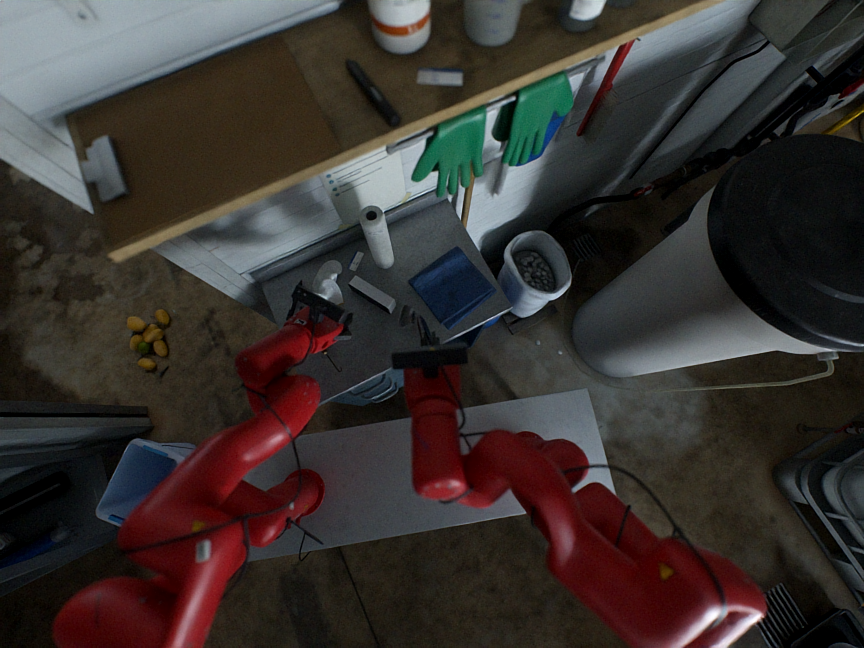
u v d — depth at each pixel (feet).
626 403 5.950
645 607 1.363
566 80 1.944
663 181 5.390
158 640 1.314
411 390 1.905
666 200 6.861
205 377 6.150
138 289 6.561
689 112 4.742
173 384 6.128
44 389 6.136
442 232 3.636
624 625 1.376
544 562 5.399
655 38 3.077
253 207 2.674
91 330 6.382
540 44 1.691
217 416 5.988
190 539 1.383
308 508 3.085
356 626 5.229
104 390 6.118
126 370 6.197
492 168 3.410
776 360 6.089
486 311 3.427
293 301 3.422
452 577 5.367
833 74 4.326
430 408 1.760
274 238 3.106
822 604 5.212
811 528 5.389
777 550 5.392
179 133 1.583
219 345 6.284
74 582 5.413
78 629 1.323
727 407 5.912
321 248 3.477
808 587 5.268
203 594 1.374
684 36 3.238
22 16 1.307
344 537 3.169
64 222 6.921
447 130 1.853
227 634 5.225
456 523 3.184
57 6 1.324
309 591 5.347
